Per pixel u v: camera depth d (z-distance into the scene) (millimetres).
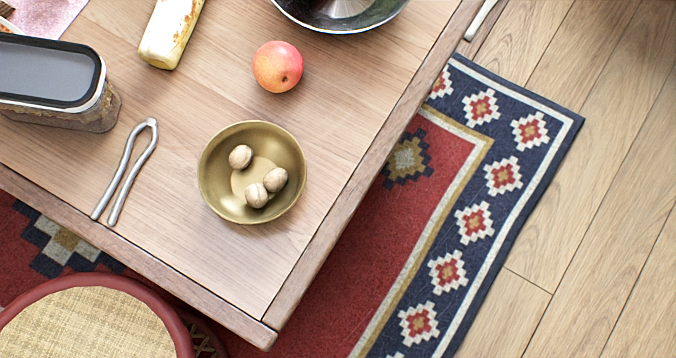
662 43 1532
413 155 1448
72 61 904
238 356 1331
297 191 944
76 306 984
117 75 1027
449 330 1342
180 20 994
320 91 1021
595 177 1444
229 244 955
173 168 986
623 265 1392
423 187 1428
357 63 1034
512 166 1437
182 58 1035
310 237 959
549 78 1507
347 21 1043
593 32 1539
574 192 1434
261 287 939
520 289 1377
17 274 1374
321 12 1054
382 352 1330
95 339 971
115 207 959
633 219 1419
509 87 1488
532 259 1394
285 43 979
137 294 987
